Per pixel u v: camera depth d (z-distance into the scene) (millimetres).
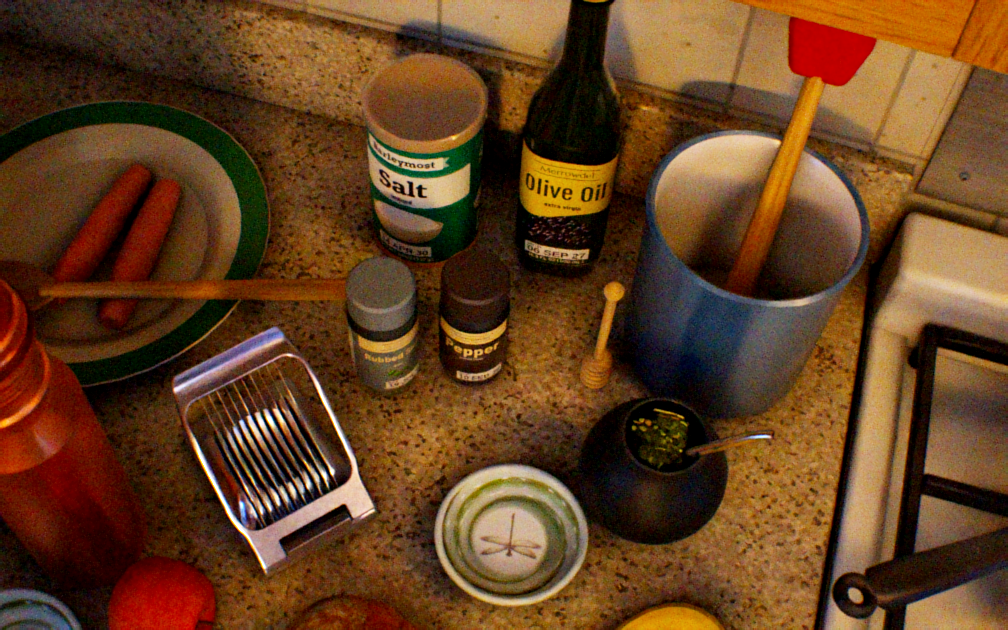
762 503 769
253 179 881
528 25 819
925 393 786
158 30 918
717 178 781
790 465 786
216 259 844
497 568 727
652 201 715
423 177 781
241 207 868
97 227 841
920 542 768
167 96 955
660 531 701
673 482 684
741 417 806
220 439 717
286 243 874
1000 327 806
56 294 801
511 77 848
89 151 905
